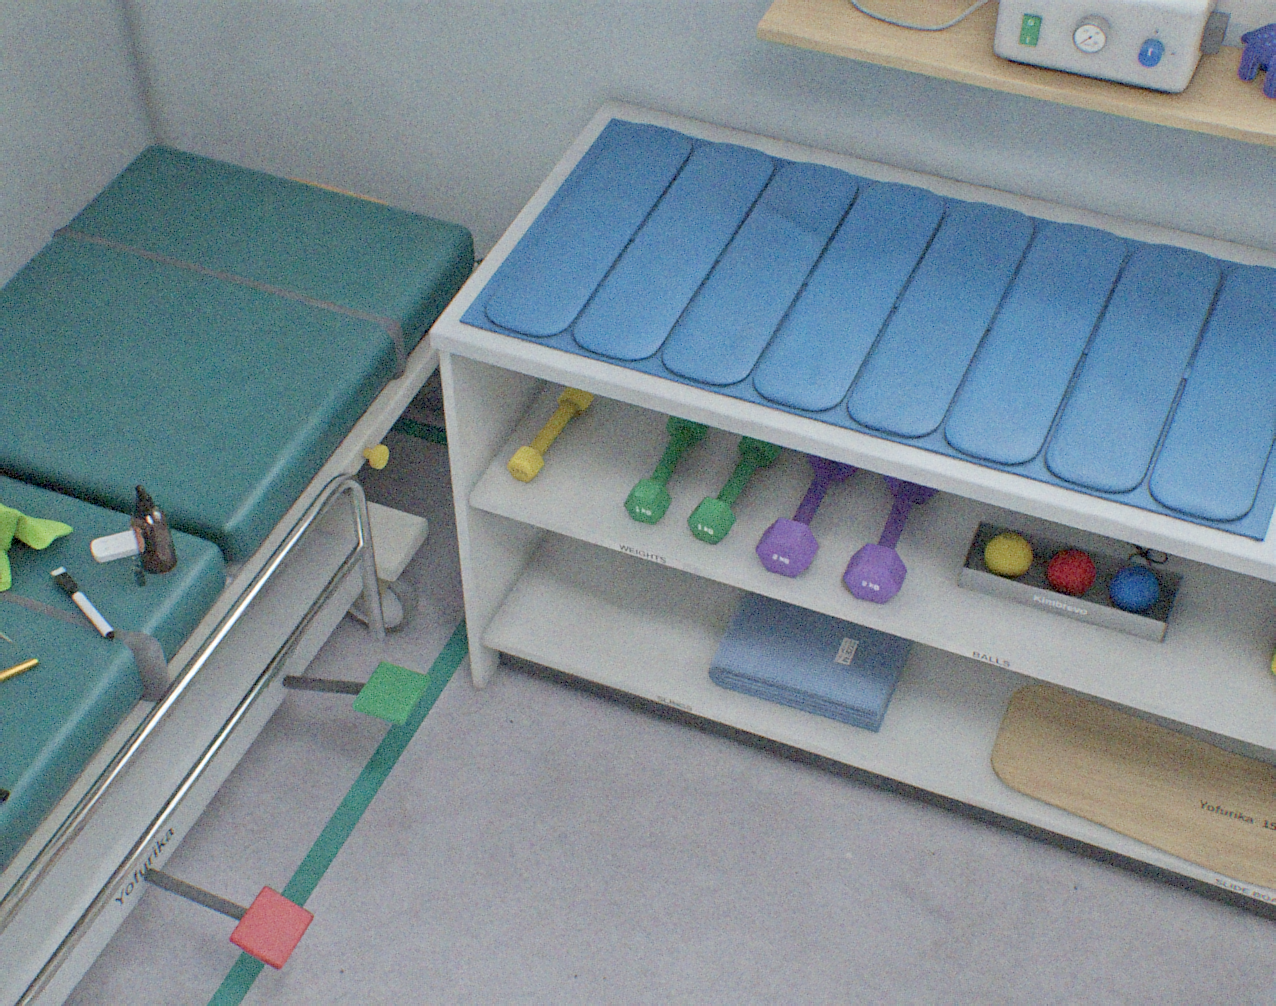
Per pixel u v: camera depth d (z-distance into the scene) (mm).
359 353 2878
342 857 3018
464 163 3264
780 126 2965
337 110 3299
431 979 2872
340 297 2963
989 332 2660
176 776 2806
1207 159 2727
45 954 2615
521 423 3042
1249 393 2552
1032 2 2507
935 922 2928
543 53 3051
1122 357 2603
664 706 3174
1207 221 2790
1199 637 2733
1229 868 2829
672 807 3073
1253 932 2915
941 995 2846
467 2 3044
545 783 3107
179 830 2819
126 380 2840
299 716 3205
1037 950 2895
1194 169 2745
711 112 2998
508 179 3249
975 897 2957
